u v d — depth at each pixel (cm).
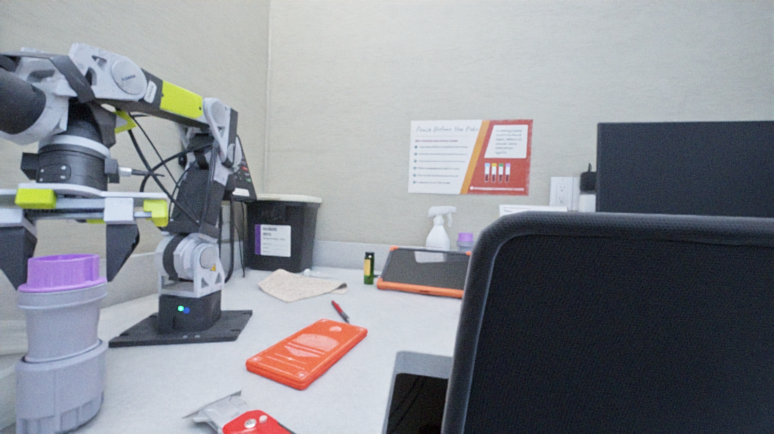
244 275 86.4
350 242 111.4
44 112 27.7
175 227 47.0
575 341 27.3
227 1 91.1
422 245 106.6
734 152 71.4
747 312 23.5
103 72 31.5
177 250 44.9
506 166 100.9
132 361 38.7
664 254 23.7
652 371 25.9
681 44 91.4
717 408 25.4
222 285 51.7
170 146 73.2
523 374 29.4
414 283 79.0
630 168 75.1
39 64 30.0
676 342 25.0
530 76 99.2
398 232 108.1
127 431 26.8
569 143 97.5
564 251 26.1
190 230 46.1
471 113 102.8
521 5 99.2
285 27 114.3
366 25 108.7
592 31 95.6
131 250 32.6
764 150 70.4
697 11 90.5
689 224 22.7
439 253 89.6
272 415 29.7
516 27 99.6
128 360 38.9
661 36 92.3
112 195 31.2
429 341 48.8
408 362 45.4
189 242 45.7
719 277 23.3
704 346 24.6
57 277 25.1
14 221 26.2
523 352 29.2
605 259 25.1
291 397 32.7
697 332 24.5
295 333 47.0
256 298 68.3
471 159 102.9
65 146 29.5
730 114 89.5
